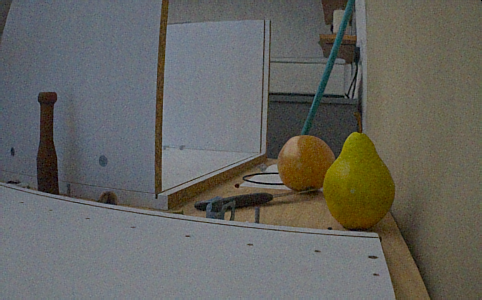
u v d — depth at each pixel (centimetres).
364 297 17.7
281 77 137.6
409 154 41.0
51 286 16.6
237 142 99.9
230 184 60.8
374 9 81.4
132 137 42.8
